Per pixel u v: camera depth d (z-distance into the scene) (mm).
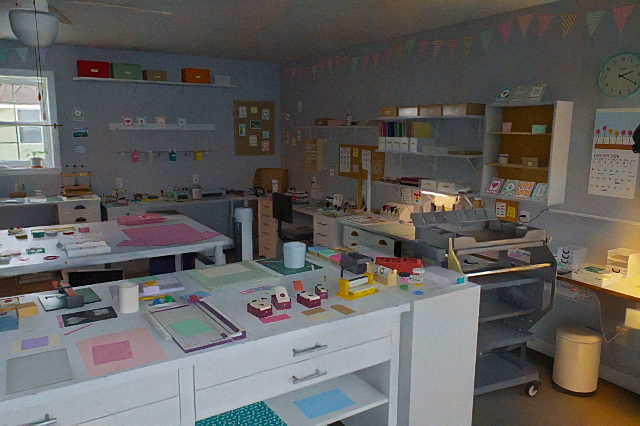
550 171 3206
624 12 2903
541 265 2744
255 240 6730
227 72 6181
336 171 5628
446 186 3936
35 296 2001
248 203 6606
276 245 5699
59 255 3058
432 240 2749
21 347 1538
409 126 4288
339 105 5467
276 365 1700
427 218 2977
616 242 3067
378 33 4432
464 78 3962
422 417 2113
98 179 5563
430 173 4373
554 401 2929
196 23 4069
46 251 3152
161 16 3821
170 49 5454
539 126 3291
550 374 3252
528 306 2979
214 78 5897
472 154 3780
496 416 2771
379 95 4872
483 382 2899
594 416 2779
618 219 3040
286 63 6394
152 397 1477
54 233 3608
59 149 5295
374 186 5063
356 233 4403
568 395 2997
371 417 2303
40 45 2309
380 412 2239
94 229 3834
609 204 3083
